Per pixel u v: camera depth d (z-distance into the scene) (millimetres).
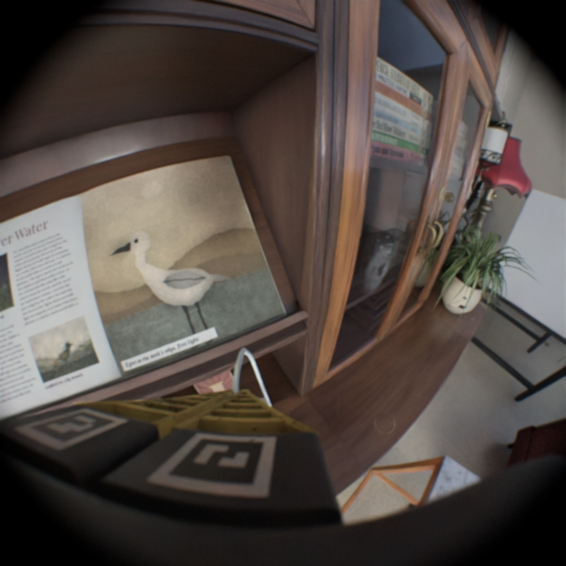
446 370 507
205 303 244
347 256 260
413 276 473
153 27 51
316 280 248
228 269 262
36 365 134
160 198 235
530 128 1126
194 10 52
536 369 1026
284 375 556
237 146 304
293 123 164
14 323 127
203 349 242
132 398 190
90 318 180
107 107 125
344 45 100
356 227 239
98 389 167
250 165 291
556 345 1151
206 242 255
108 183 203
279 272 302
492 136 451
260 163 258
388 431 392
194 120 253
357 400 477
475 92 226
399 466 484
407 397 461
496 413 867
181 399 66
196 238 250
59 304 161
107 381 176
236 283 264
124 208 212
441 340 609
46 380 137
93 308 185
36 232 151
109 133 191
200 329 237
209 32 66
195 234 250
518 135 1272
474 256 573
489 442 734
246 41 81
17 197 143
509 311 1686
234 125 292
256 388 520
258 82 159
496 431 771
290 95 147
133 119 190
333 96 128
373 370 551
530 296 766
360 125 158
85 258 187
